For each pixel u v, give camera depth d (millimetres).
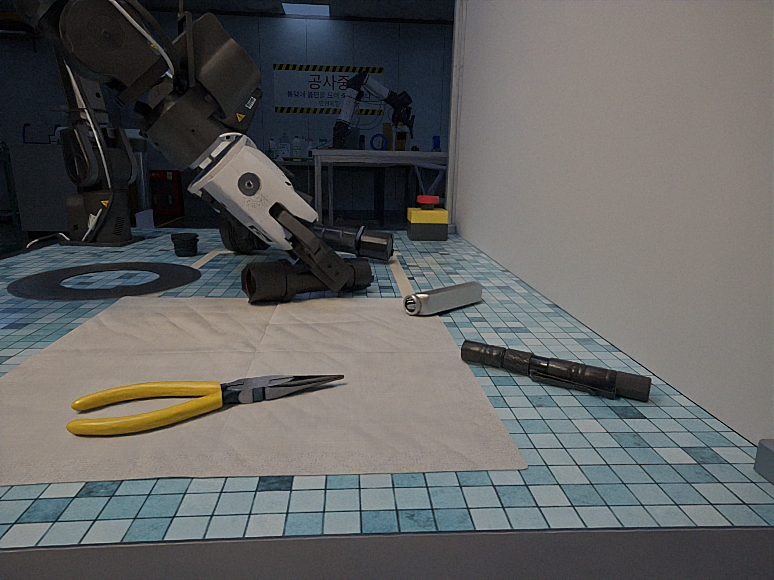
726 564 231
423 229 964
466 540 220
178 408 297
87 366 376
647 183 390
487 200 831
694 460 274
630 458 274
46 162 5060
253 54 7102
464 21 987
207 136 473
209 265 722
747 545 230
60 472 253
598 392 343
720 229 315
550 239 573
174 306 524
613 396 338
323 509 230
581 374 350
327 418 307
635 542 226
